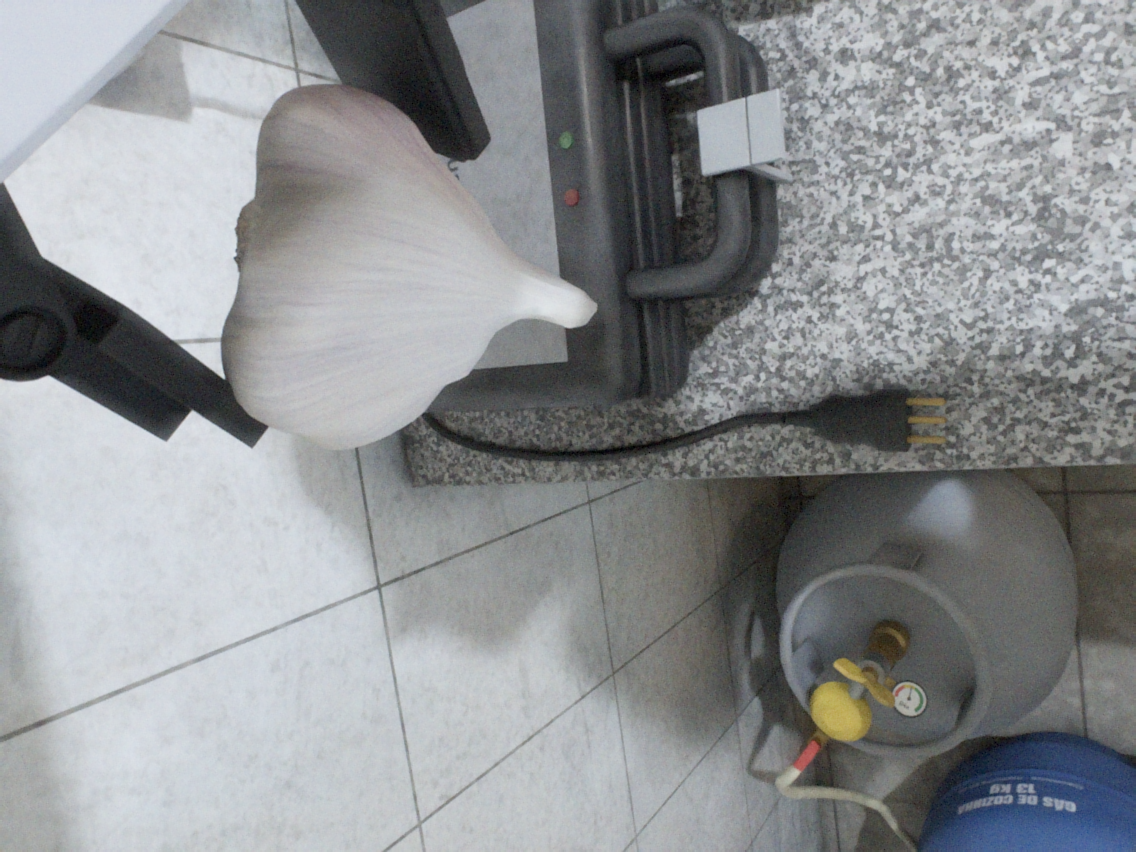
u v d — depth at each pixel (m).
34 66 0.072
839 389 0.405
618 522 0.878
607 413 0.491
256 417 0.129
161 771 0.443
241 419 0.130
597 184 0.366
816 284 0.404
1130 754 1.086
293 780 0.513
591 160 0.365
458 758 0.642
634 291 0.376
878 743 0.816
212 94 0.500
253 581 0.500
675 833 0.937
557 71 0.365
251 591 0.498
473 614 0.670
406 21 0.125
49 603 0.402
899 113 0.369
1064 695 1.124
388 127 0.134
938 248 0.367
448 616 0.645
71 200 0.425
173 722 0.451
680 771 0.958
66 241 0.421
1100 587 1.078
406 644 0.604
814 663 0.914
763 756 1.181
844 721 0.790
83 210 0.430
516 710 0.708
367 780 0.563
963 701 0.839
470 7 0.389
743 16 0.404
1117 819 0.871
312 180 0.126
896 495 0.899
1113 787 0.927
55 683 0.402
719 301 0.436
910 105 0.365
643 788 0.883
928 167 0.365
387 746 0.581
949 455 0.378
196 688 0.464
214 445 0.485
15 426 0.395
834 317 0.401
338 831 0.539
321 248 0.117
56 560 0.406
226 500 0.489
